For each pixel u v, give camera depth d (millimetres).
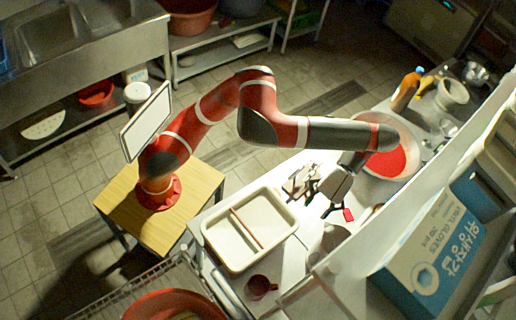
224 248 1058
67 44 2154
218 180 1471
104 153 2317
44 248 1837
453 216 504
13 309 1560
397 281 433
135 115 913
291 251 1257
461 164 603
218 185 1465
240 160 2472
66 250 1926
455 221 499
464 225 497
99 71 1959
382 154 1530
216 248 1032
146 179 1150
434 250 463
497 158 532
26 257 1772
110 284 1811
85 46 1741
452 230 488
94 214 2045
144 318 1127
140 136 987
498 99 855
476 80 1963
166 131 1121
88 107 2286
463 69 2120
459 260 458
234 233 1093
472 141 720
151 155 1092
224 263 1011
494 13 2896
